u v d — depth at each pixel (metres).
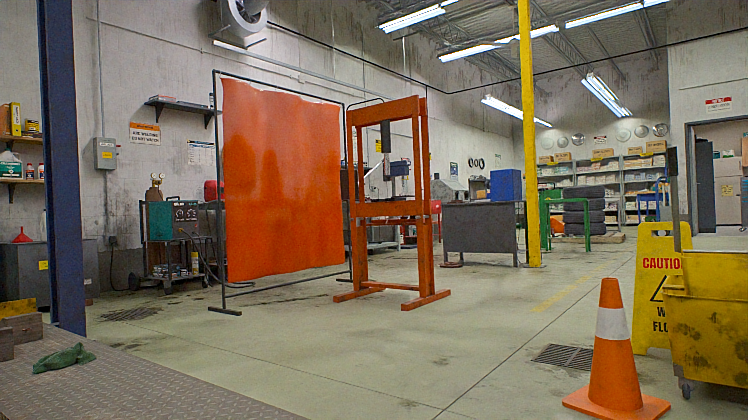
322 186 4.209
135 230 4.825
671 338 1.560
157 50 5.089
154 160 5.018
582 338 2.314
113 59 4.703
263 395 1.756
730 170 10.522
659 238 2.094
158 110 5.025
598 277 4.160
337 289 4.123
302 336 2.583
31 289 3.516
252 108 3.592
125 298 4.135
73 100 2.527
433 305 3.261
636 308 2.077
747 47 7.386
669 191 8.604
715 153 10.766
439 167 10.408
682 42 7.870
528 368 1.923
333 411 1.588
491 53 11.195
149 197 4.671
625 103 12.482
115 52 4.722
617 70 11.458
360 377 1.903
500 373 1.879
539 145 13.971
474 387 1.745
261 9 5.455
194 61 5.456
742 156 10.714
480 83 12.513
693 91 7.849
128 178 4.785
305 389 1.798
